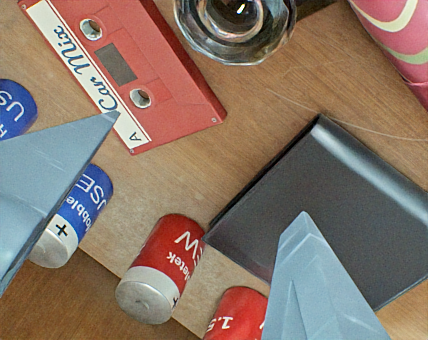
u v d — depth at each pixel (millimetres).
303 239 179
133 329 480
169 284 403
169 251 415
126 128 399
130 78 377
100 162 435
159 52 360
